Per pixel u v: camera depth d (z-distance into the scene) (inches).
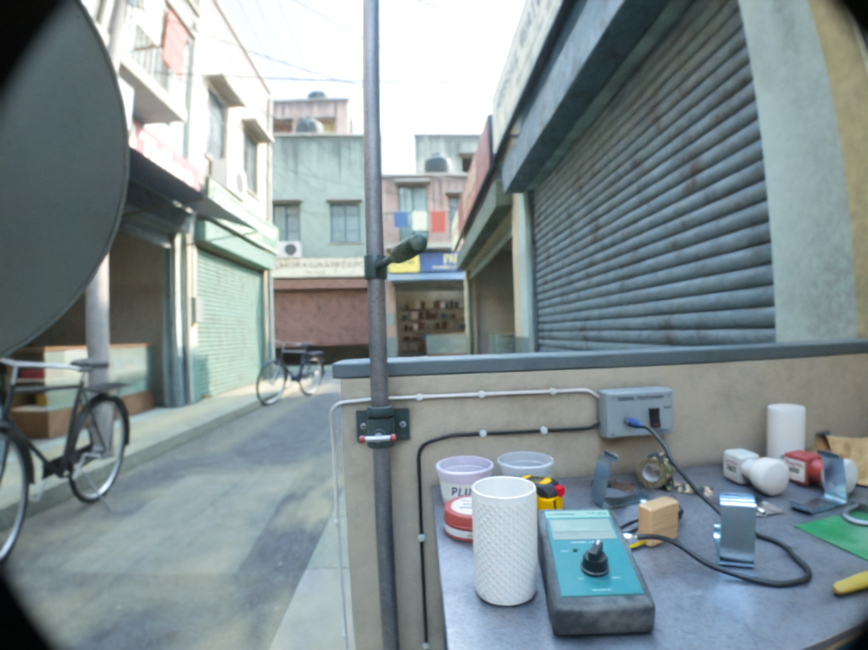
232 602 66.25
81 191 24.03
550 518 20.95
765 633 14.21
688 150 74.11
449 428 33.44
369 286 30.31
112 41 130.36
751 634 14.32
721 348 35.17
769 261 57.39
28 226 22.14
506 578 17.63
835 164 41.93
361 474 32.94
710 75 66.72
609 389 33.75
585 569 17.00
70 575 69.33
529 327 178.30
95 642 52.11
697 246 73.71
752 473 27.66
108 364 103.50
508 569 17.62
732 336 65.54
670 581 18.63
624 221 100.16
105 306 132.29
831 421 35.91
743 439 35.21
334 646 56.53
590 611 15.30
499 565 17.68
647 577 19.16
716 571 18.99
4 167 19.52
